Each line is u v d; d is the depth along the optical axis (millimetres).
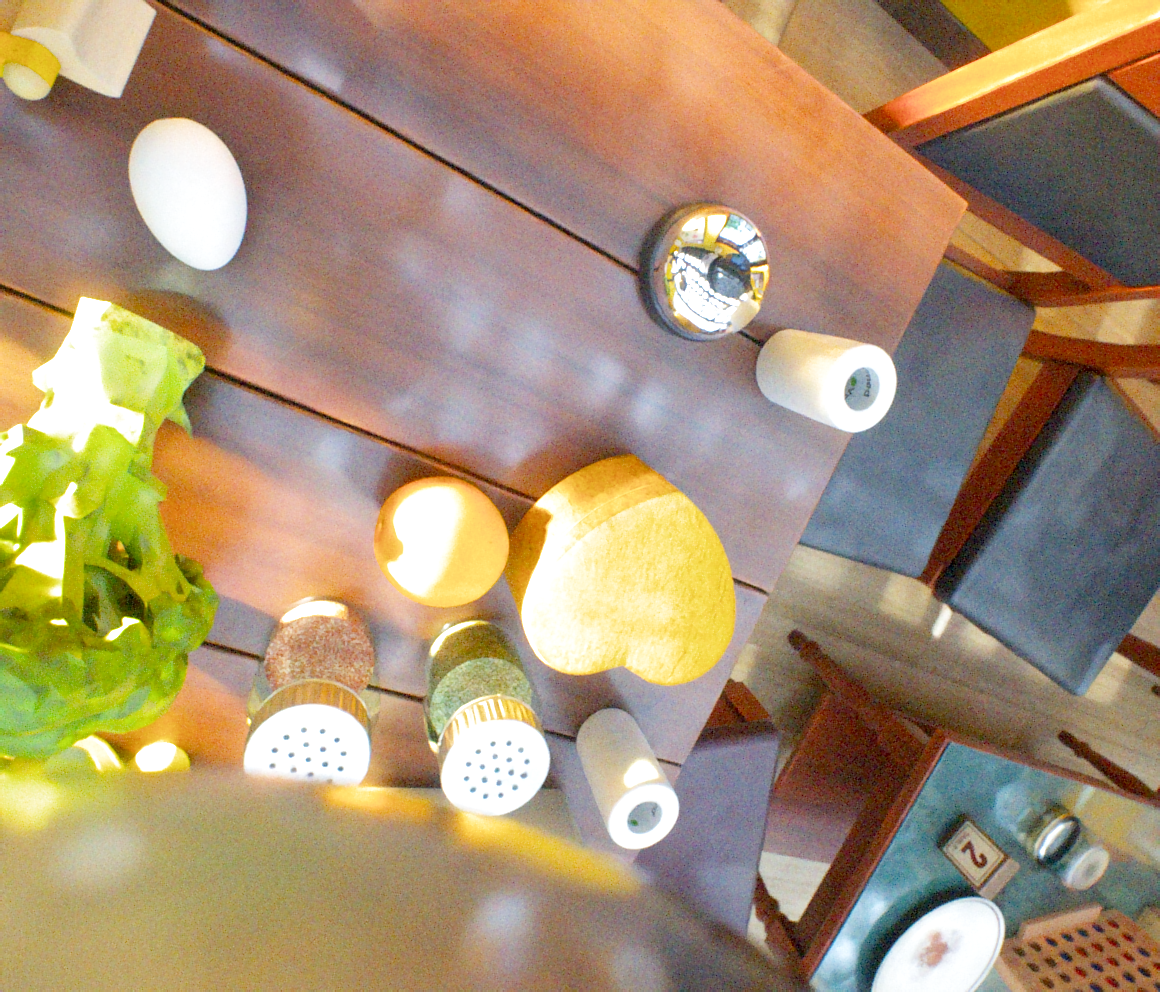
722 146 381
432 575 334
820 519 948
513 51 337
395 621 404
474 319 369
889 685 1623
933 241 438
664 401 415
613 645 365
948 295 906
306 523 373
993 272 971
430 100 333
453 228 353
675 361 409
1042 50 522
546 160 356
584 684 456
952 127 628
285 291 338
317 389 355
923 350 919
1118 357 1015
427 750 435
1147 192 625
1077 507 1094
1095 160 605
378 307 353
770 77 378
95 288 314
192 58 301
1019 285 976
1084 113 550
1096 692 1874
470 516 342
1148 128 544
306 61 314
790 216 404
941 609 1602
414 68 327
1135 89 511
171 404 296
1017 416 1125
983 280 922
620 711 465
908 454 961
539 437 398
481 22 330
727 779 928
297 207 329
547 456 403
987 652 1692
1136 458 1103
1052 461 1049
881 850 1066
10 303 306
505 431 391
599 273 381
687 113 370
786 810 1411
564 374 392
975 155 660
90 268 312
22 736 232
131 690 261
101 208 306
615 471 392
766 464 448
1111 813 1219
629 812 400
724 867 975
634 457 408
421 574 334
